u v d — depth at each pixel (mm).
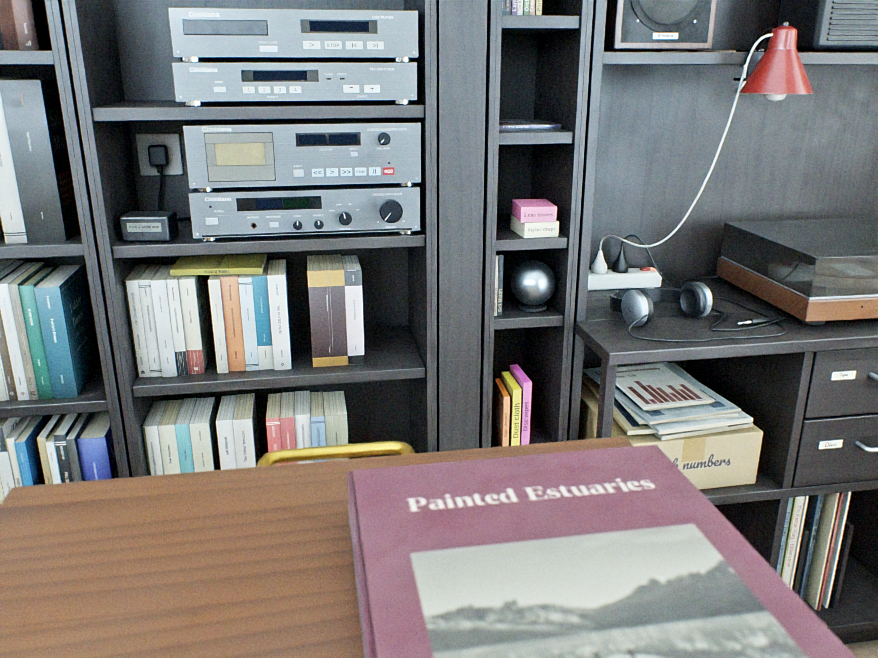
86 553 416
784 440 1544
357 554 367
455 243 1451
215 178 1343
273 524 442
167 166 1562
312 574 399
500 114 1652
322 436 1568
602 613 327
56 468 1486
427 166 1391
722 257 1783
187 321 1461
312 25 1291
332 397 1642
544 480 431
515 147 1681
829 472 1565
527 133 1411
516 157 1689
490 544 374
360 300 1503
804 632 316
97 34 1339
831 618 1739
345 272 1480
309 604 377
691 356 1404
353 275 1484
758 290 1631
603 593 339
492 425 1747
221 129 1321
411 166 1400
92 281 1356
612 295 1590
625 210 1774
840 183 1845
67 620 366
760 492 1554
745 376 1672
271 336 1499
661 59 1409
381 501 410
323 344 1518
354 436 1841
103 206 1318
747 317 1565
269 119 1328
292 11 1280
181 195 1594
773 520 1598
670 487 424
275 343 1498
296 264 1682
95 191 1308
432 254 1446
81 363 1488
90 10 1302
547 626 319
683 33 1426
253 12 1270
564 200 1499
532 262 1548
